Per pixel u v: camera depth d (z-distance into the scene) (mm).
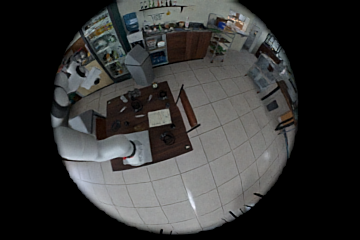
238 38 2053
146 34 1271
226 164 1202
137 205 893
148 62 1456
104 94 1792
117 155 318
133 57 1145
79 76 302
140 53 1233
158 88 888
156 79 1930
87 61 1068
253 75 1829
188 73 2008
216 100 1702
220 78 1963
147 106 821
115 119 764
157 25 1406
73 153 127
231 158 1237
